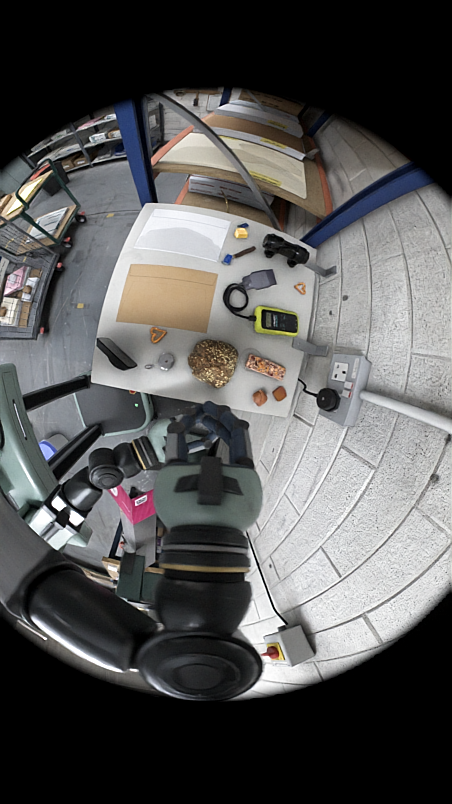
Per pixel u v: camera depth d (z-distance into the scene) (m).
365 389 0.273
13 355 1.019
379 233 0.164
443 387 0.103
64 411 1.249
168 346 0.402
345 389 0.290
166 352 0.405
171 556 0.069
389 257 0.169
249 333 0.419
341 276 0.341
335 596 0.128
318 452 0.380
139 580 0.355
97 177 0.610
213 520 0.090
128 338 0.384
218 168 0.205
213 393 0.442
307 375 0.487
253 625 0.236
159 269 0.353
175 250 0.345
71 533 0.188
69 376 1.194
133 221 0.948
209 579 0.057
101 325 0.365
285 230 0.674
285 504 0.440
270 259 0.378
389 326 0.213
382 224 0.141
